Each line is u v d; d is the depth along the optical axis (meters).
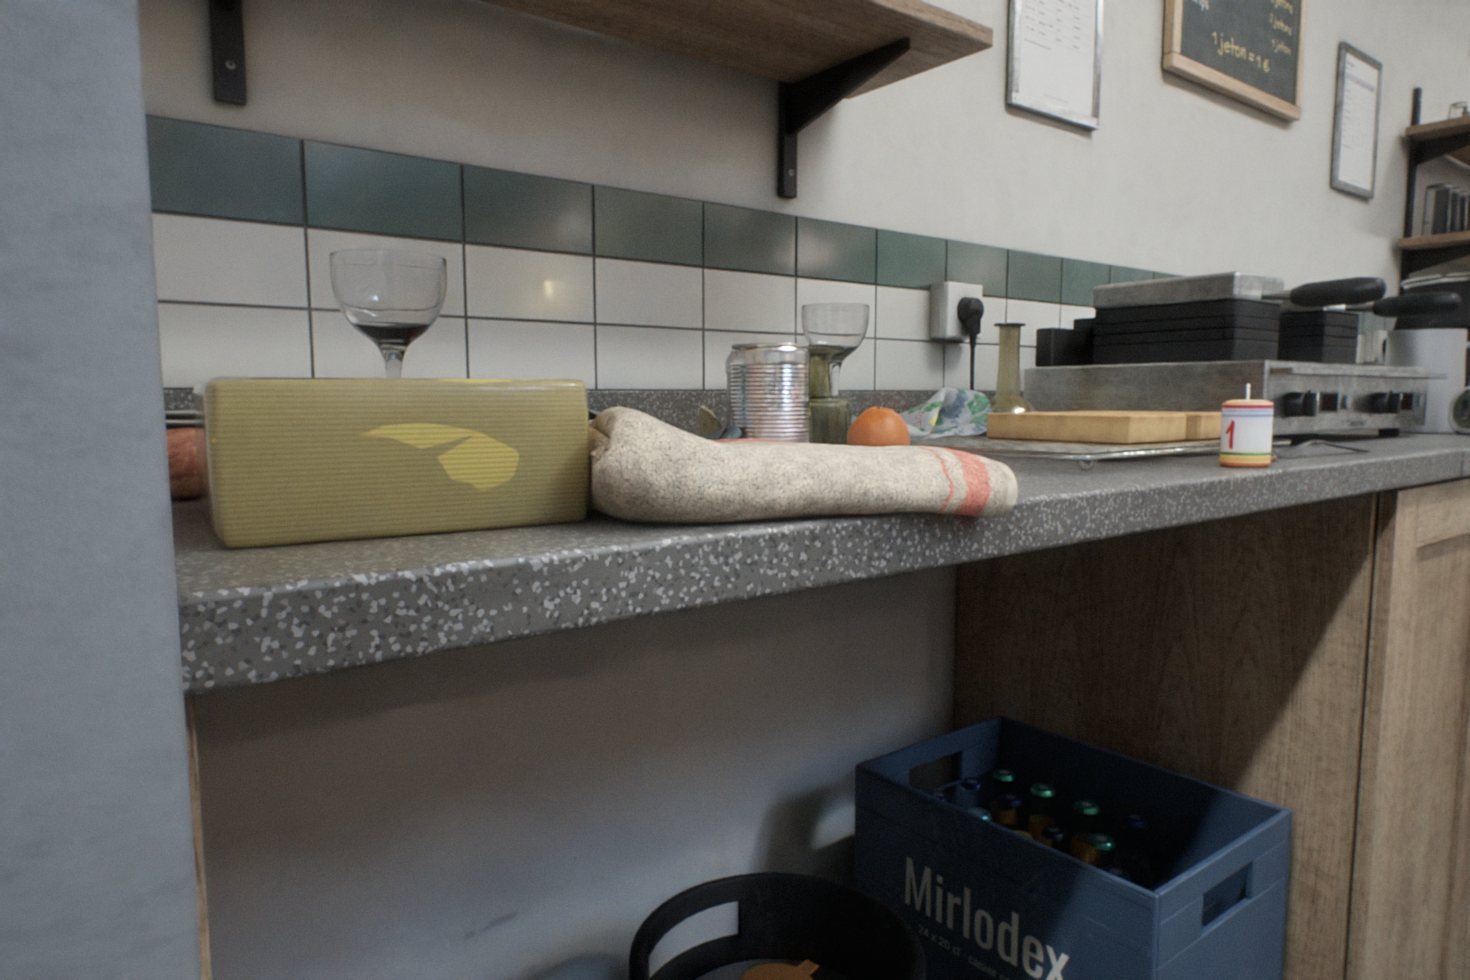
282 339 0.849
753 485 0.450
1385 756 1.042
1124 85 1.659
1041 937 0.969
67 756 0.234
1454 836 1.252
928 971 1.100
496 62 0.957
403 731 0.954
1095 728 1.297
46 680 0.230
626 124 1.055
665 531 0.435
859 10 0.949
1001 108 1.456
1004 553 0.565
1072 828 1.267
